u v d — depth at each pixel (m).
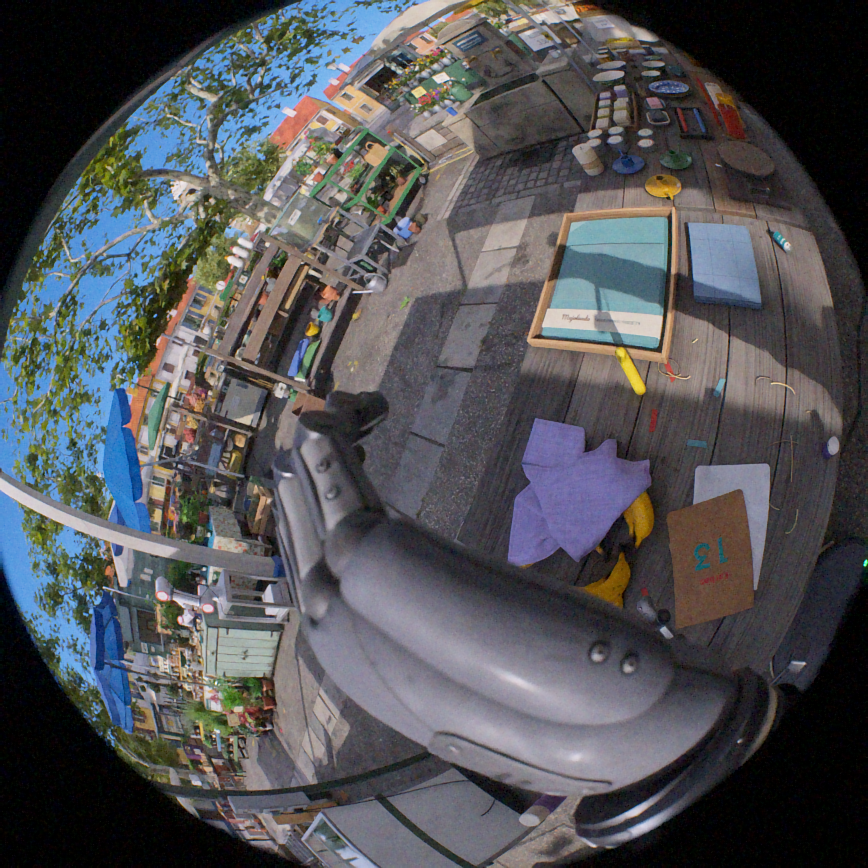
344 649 0.056
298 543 0.077
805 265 0.268
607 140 0.687
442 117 2.786
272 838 1.953
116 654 2.212
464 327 2.157
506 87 1.856
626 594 0.454
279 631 2.742
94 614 1.645
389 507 2.175
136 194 1.847
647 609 0.231
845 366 0.487
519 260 1.970
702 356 0.458
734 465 0.379
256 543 2.974
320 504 0.067
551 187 1.936
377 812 0.652
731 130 0.331
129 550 3.732
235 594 2.885
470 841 0.516
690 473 0.437
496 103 1.834
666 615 0.220
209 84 2.844
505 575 0.050
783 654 0.362
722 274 0.420
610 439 0.545
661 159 0.576
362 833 0.494
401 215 3.542
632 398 0.546
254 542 2.957
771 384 0.346
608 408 0.576
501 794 0.871
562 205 1.822
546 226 1.878
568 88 1.390
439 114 2.903
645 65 0.549
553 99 1.572
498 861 0.556
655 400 0.513
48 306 1.390
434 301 2.477
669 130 0.555
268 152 5.781
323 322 3.447
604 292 0.613
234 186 4.592
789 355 0.319
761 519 0.320
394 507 2.150
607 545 0.508
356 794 1.492
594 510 0.495
